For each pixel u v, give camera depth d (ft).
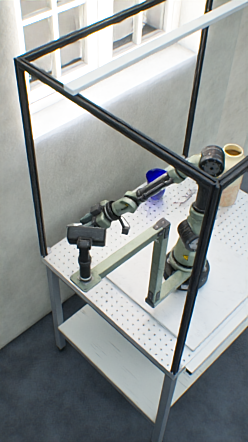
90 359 7.147
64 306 8.634
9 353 8.024
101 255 6.370
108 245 6.483
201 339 5.546
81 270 4.075
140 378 6.954
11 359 7.956
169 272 5.969
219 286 6.028
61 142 6.296
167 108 7.574
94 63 6.526
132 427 7.279
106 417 7.369
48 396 7.564
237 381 7.782
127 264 6.224
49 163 6.357
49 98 6.292
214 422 7.350
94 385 7.694
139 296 5.910
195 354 5.473
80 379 7.754
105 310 5.826
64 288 8.408
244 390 7.687
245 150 10.588
